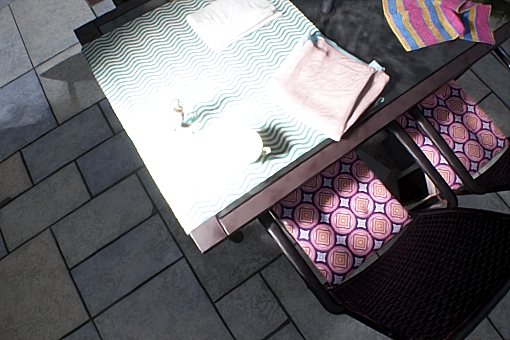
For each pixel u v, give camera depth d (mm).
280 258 1301
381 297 641
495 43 781
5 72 1627
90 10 1775
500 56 889
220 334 1201
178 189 632
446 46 1698
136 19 791
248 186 638
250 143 649
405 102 710
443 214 767
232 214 619
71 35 1709
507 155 926
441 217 767
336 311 664
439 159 950
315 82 702
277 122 688
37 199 1378
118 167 1433
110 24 798
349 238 864
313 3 1791
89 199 1383
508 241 524
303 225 876
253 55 750
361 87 670
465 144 964
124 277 1269
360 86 671
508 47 1712
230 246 1317
